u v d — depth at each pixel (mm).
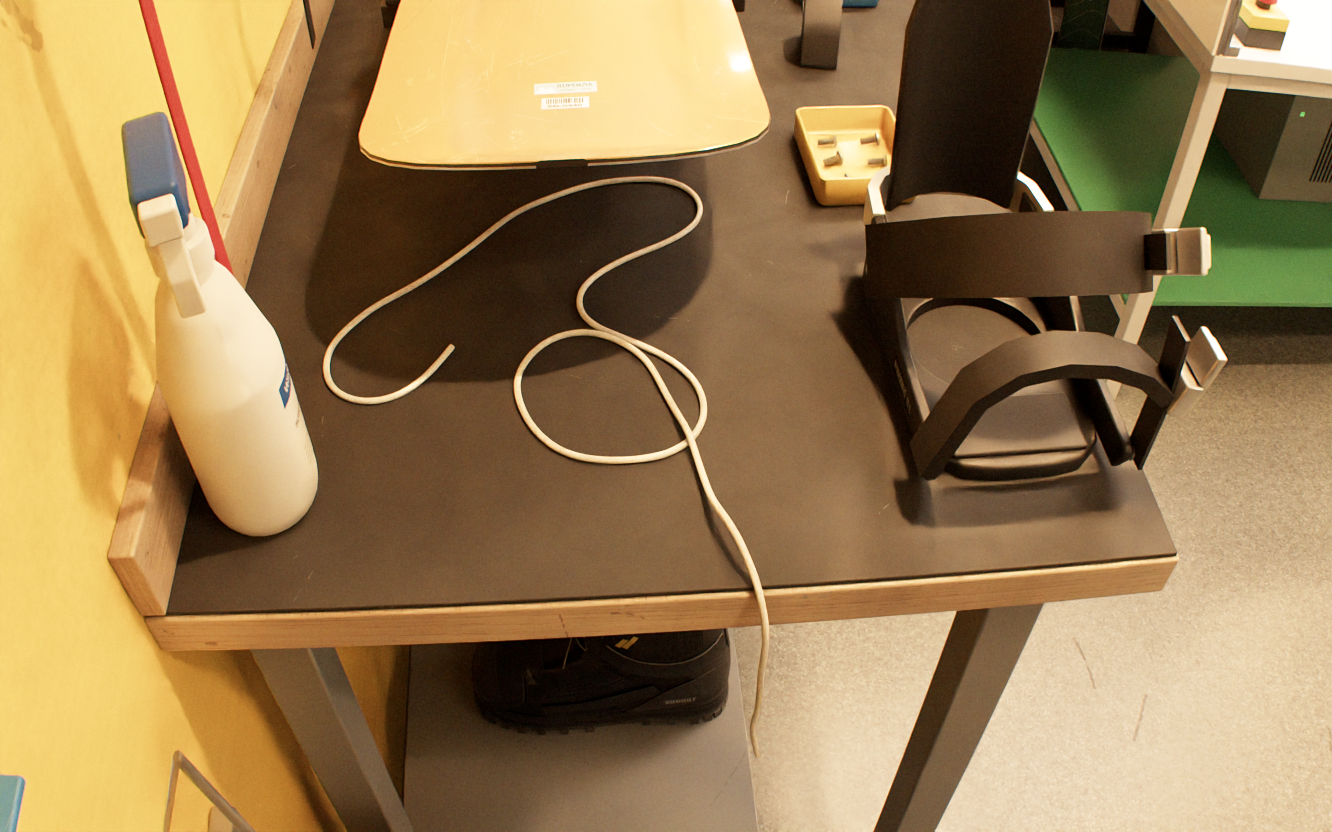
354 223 908
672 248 888
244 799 817
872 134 997
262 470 652
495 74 844
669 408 774
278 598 666
